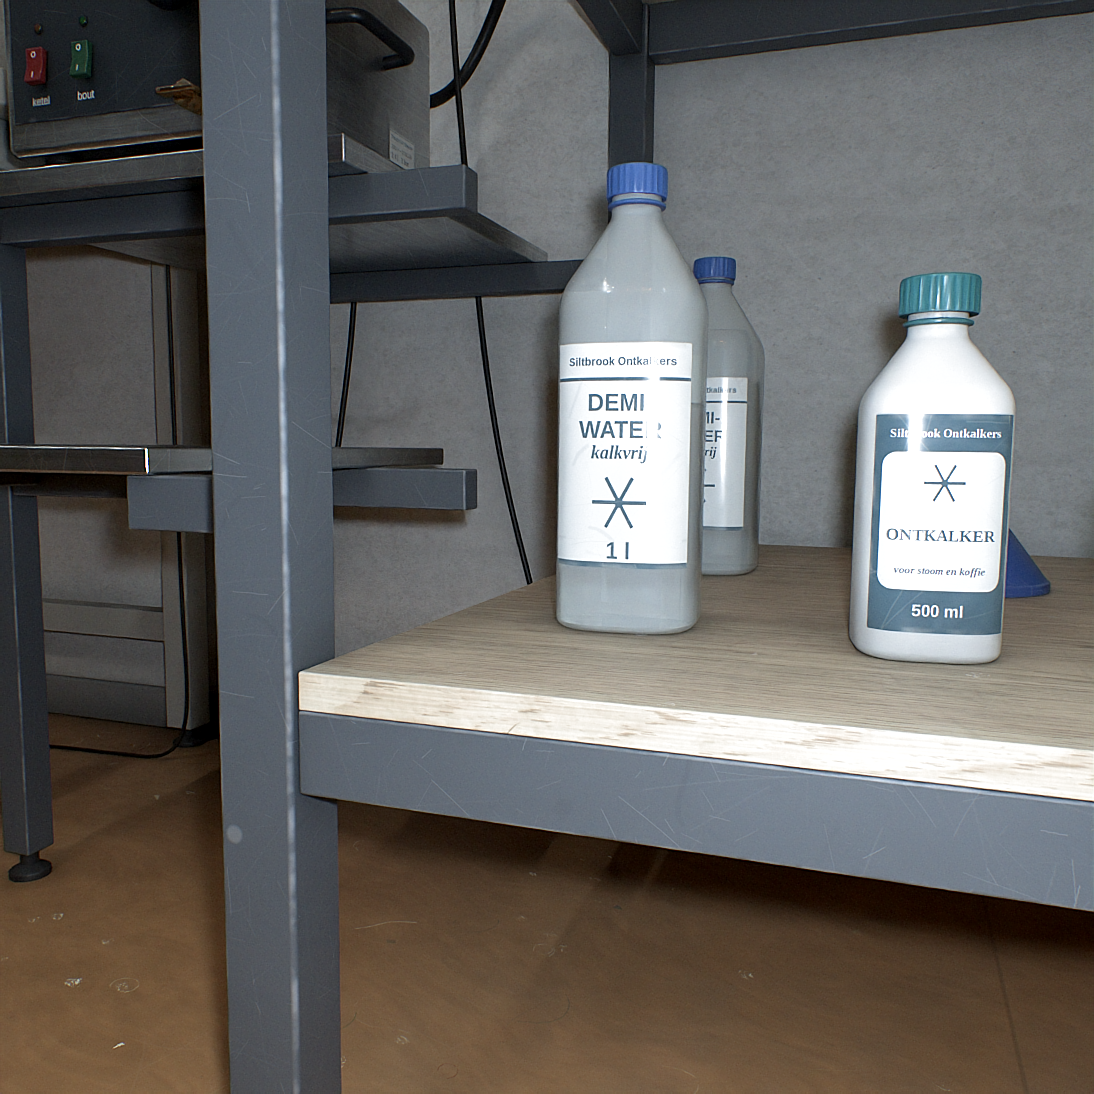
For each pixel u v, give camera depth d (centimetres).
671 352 49.8
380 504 71.5
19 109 75.8
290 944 43.8
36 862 88.2
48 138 75.4
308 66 41.8
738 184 102.3
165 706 133.4
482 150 111.3
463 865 91.2
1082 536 94.8
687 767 37.3
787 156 100.4
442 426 116.4
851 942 77.7
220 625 43.3
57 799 107.0
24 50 75.1
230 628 43.2
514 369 112.7
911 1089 59.9
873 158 97.7
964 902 84.7
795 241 101.0
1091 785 32.7
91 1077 60.3
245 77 40.2
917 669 44.4
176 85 67.8
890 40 96.1
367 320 118.4
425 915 81.4
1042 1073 61.6
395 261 102.7
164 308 119.7
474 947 76.3
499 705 39.7
